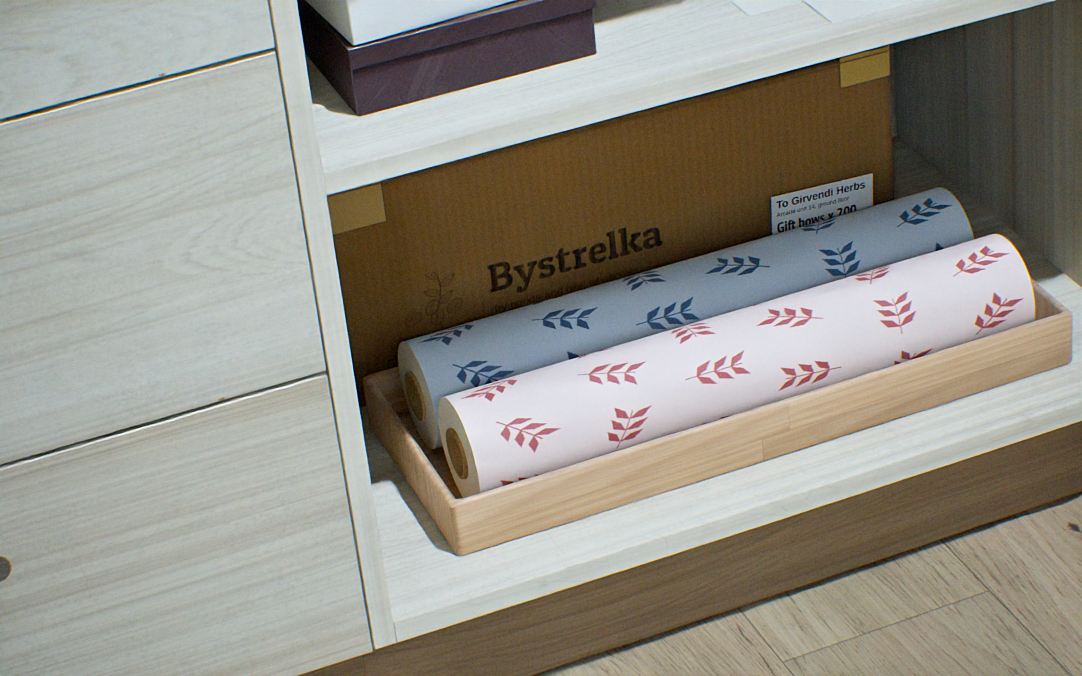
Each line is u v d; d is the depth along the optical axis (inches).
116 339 71.87
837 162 92.69
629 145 89.29
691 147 90.23
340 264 87.42
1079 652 83.41
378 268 87.97
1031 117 92.55
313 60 79.61
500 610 83.47
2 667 75.25
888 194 94.11
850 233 89.49
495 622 83.61
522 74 77.69
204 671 77.96
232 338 73.23
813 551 87.27
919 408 86.62
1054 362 87.97
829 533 87.18
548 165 88.52
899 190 99.72
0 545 73.41
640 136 89.29
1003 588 86.67
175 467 74.42
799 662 84.49
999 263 87.11
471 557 82.33
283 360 74.17
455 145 74.73
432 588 81.14
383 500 85.47
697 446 83.86
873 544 88.14
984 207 98.00
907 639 84.92
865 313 85.59
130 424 73.24
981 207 98.01
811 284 88.58
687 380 83.75
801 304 85.66
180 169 70.30
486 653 84.04
